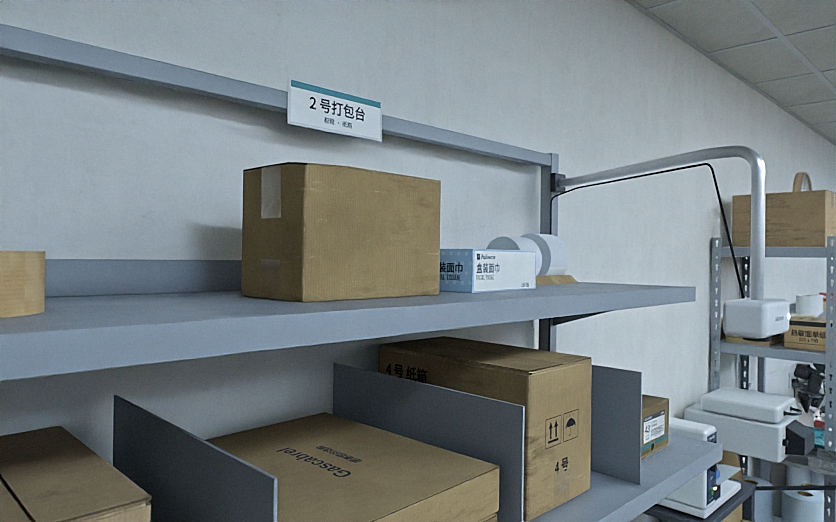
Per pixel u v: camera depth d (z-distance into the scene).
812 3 1.982
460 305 0.759
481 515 0.762
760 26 2.185
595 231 1.849
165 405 0.913
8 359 0.418
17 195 0.774
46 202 0.798
